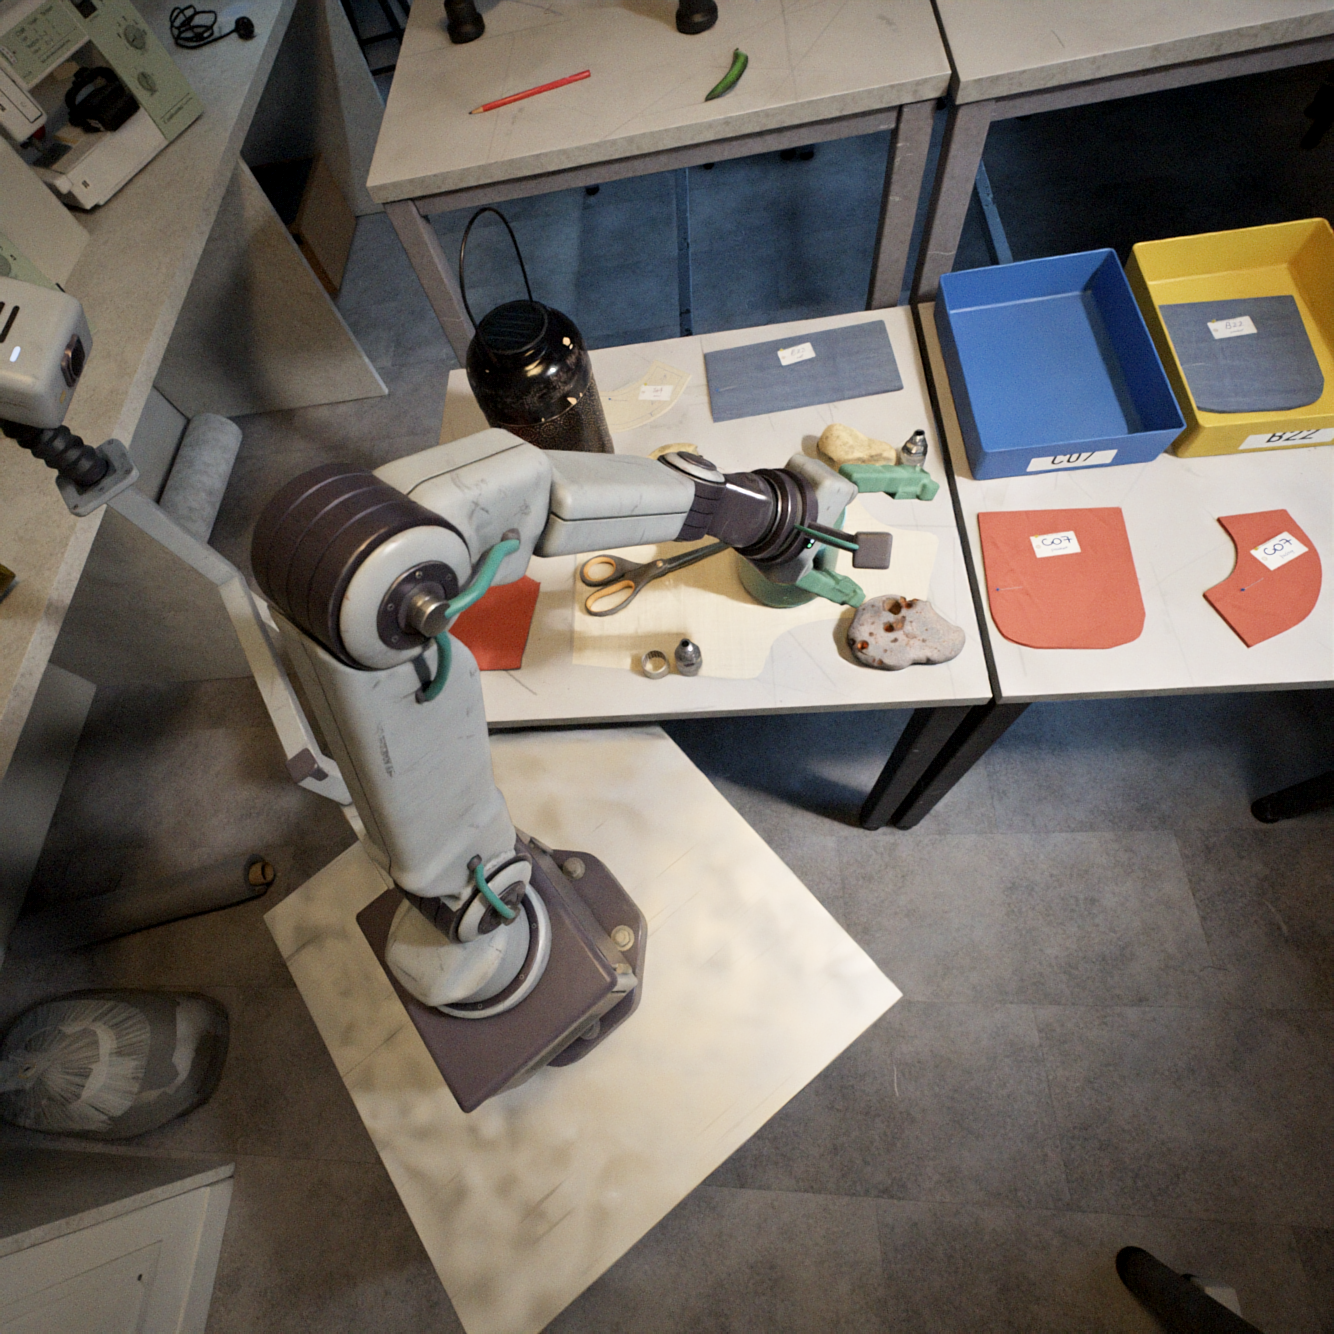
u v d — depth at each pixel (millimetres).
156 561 1357
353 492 262
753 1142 1258
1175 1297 954
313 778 638
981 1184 1176
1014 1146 1188
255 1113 1433
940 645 760
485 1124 764
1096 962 1270
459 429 1065
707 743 1568
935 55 799
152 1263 1203
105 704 1928
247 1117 1433
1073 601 779
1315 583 739
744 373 999
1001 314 958
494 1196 735
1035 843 1366
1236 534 775
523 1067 592
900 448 906
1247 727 1378
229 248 1773
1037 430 876
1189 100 2079
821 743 1521
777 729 1551
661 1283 1202
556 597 913
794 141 862
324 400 2233
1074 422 871
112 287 1397
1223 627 743
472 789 407
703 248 2213
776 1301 1165
